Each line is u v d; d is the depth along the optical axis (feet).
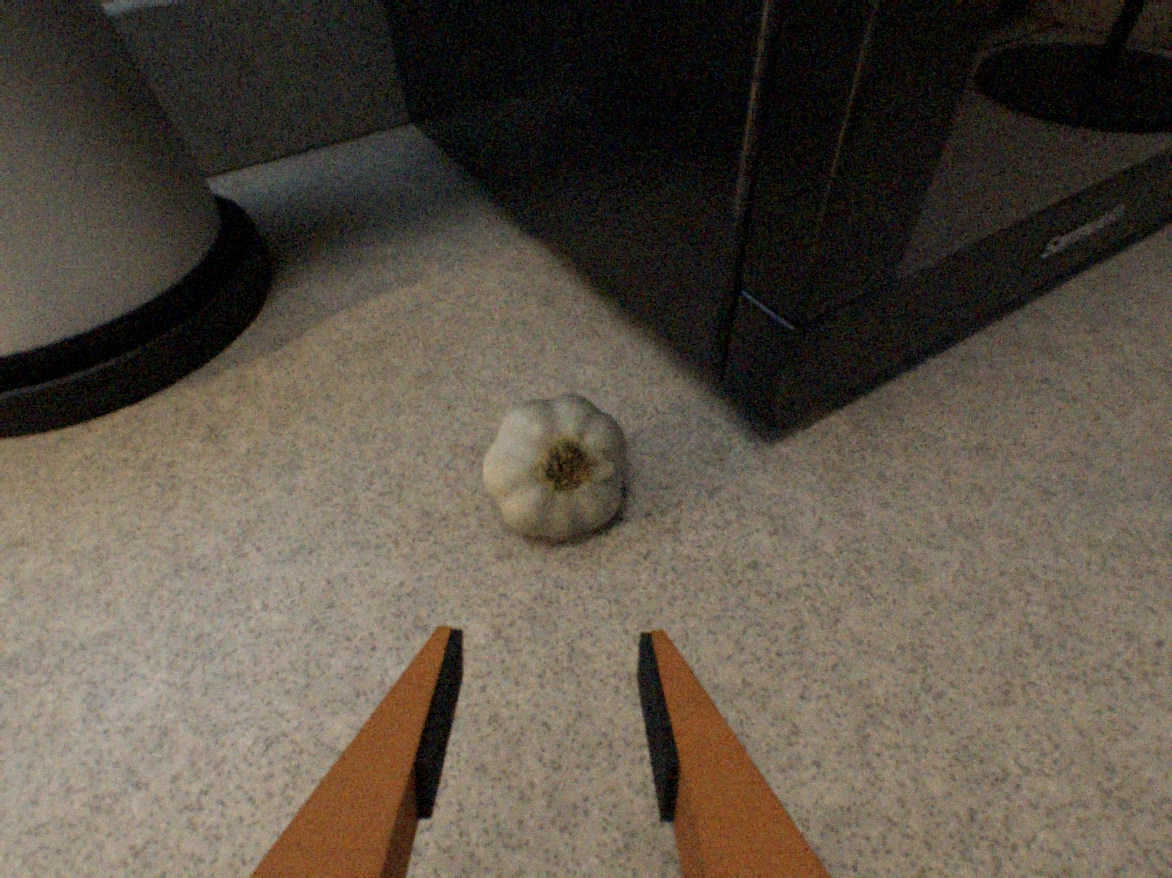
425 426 0.882
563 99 0.874
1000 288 0.884
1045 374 0.900
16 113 0.746
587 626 0.673
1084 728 0.586
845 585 0.693
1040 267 0.915
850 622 0.664
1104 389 0.875
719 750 0.306
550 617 0.682
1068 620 0.656
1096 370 0.901
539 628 0.674
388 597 0.706
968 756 0.574
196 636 0.684
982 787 0.557
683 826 0.290
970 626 0.656
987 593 0.680
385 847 0.252
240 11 1.287
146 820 0.567
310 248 1.211
